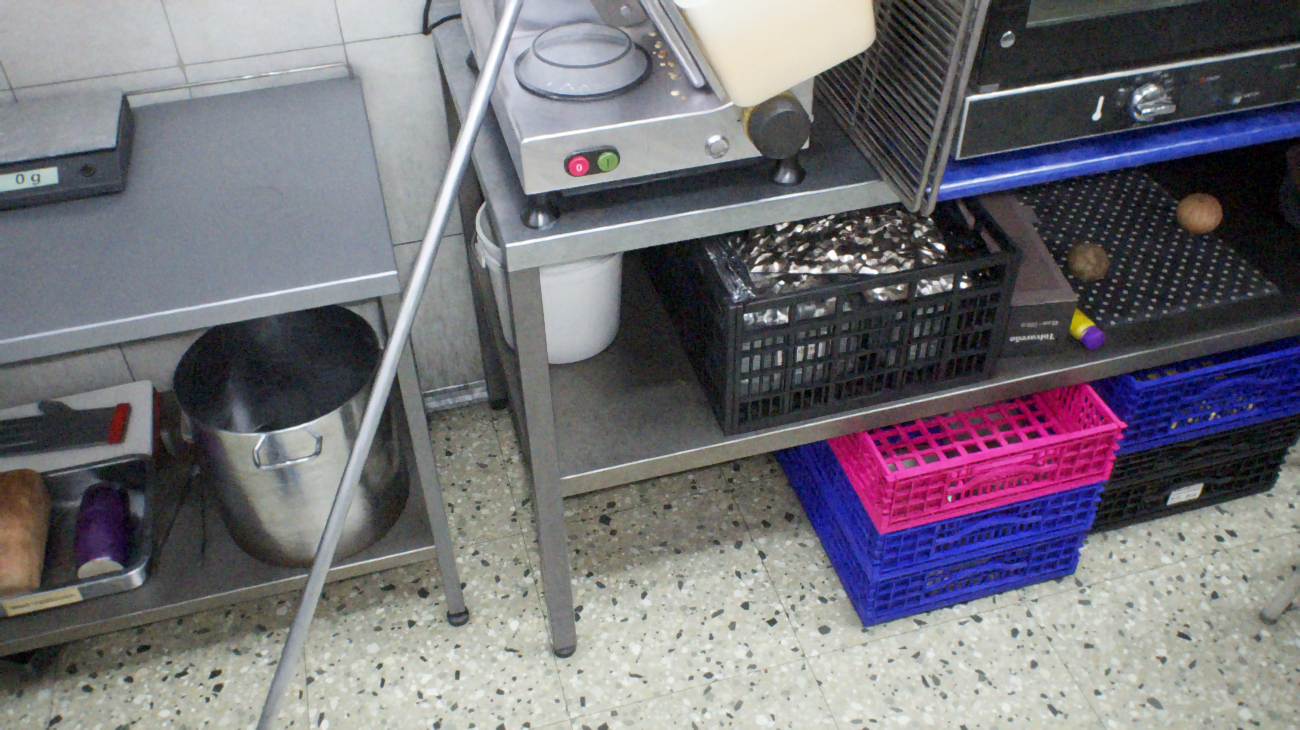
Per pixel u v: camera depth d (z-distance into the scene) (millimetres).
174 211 1587
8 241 1540
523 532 2129
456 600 1936
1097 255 1949
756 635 1950
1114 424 1793
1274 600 1926
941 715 1830
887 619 1954
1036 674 1884
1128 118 1423
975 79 1334
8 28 1710
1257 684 1863
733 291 1644
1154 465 2008
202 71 1830
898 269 1674
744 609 1990
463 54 1719
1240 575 2027
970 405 1804
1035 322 1791
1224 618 1960
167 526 1874
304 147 1710
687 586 2029
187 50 1802
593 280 1742
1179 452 2014
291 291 1450
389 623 1981
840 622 1967
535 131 1303
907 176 1423
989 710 1836
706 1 1180
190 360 1769
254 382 1910
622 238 1389
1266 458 2108
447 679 1895
